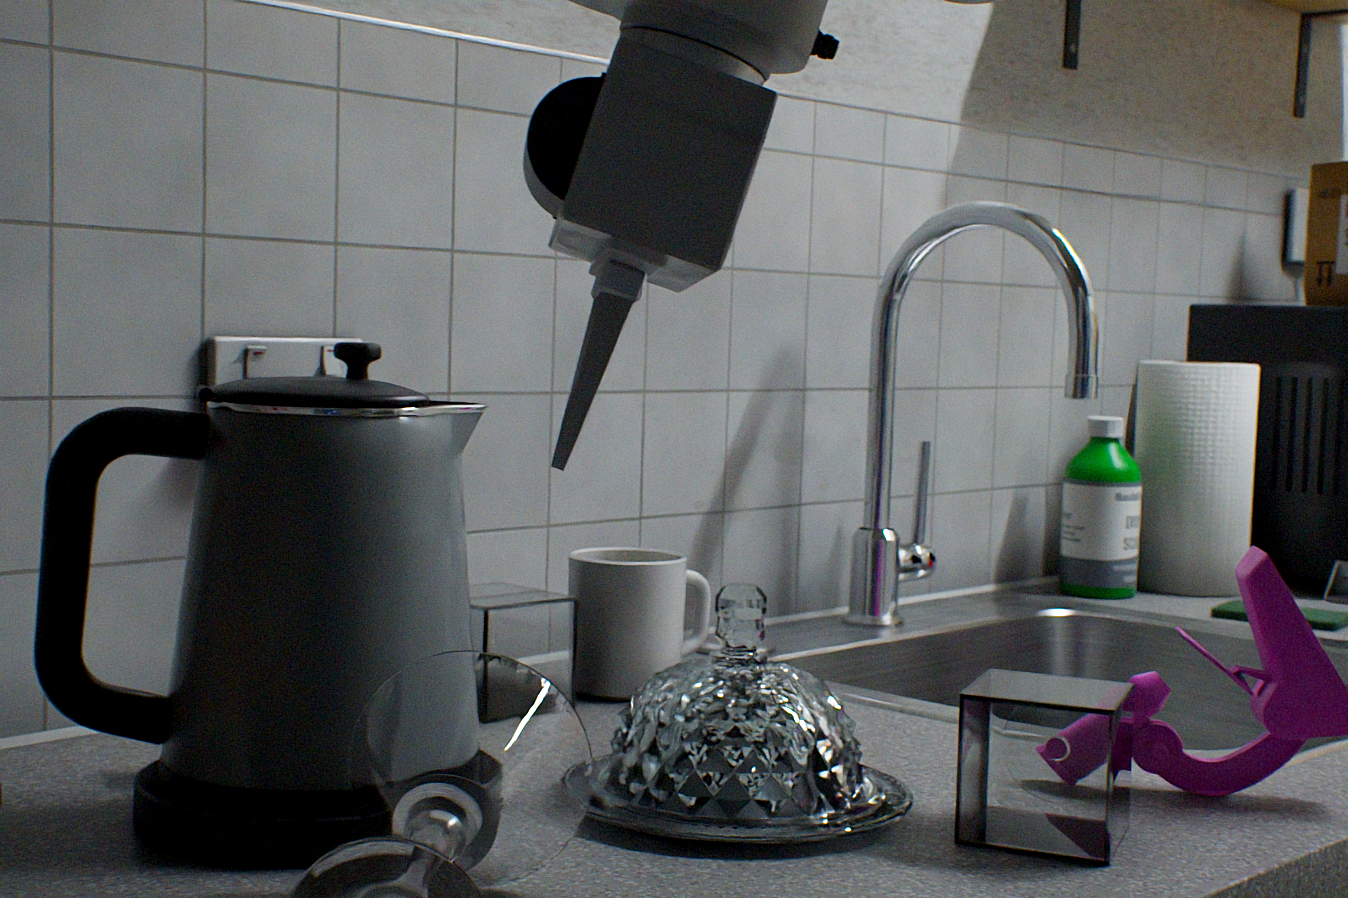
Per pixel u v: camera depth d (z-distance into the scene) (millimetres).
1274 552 1952
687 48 724
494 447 1363
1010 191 1839
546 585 1412
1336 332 1903
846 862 917
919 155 1724
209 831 886
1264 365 1953
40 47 1088
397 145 1279
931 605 1733
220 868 878
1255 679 1630
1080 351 1462
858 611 1600
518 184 1363
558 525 1417
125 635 1153
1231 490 1866
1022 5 1844
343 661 894
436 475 931
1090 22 1938
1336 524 1908
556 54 1380
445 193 1313
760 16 716
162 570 1169
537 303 1385
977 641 1646
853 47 1653
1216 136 2154
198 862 886
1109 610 1744
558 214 768
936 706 1281
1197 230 2121
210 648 905
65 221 1105
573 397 737
